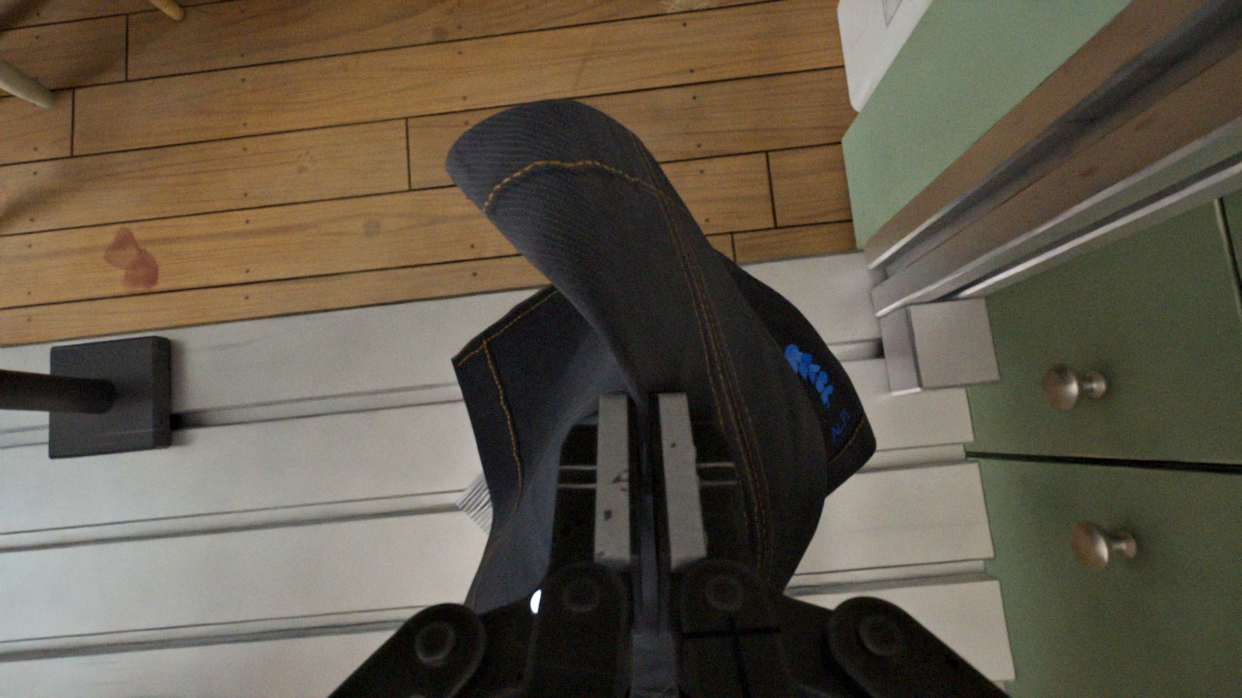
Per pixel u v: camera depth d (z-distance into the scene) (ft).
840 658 0.254
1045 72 1.631
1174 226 1.289
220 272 3.688
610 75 3.675
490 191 0.462
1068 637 1.754
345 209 3.683
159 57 3.891
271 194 3.727
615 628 0.269
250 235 3.704
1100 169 0.530
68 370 1.117
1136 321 1.410
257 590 1.085
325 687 1.057
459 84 3.733
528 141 0.461
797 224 3.491
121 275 3.728
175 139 3.814
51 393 0.984
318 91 3.789
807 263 1.091
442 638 0.265
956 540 1.019
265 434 1.118
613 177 0.483
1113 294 1.470
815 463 0.689
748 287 0.985
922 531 1.024
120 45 3.920
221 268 3.690
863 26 3.237
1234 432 1.199
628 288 0.428
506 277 3.566
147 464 1.126
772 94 3.594
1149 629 1.457
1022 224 0.643
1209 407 1.248
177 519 1.151
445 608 0.280
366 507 1.130
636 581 0.313
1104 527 1.572
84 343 1.125
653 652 0.581
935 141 2.235
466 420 1.097
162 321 3.674
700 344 0.521
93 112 3.875
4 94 3.933
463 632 0.271
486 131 0.473
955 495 1.027
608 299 0.407
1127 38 0.489
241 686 1.067
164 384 1.124
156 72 3.880
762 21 3.653
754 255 3.486
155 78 3.875
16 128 3.898
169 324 3.669
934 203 0.820
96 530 1.158
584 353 1.050
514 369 1.089
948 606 1.007
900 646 0.252
